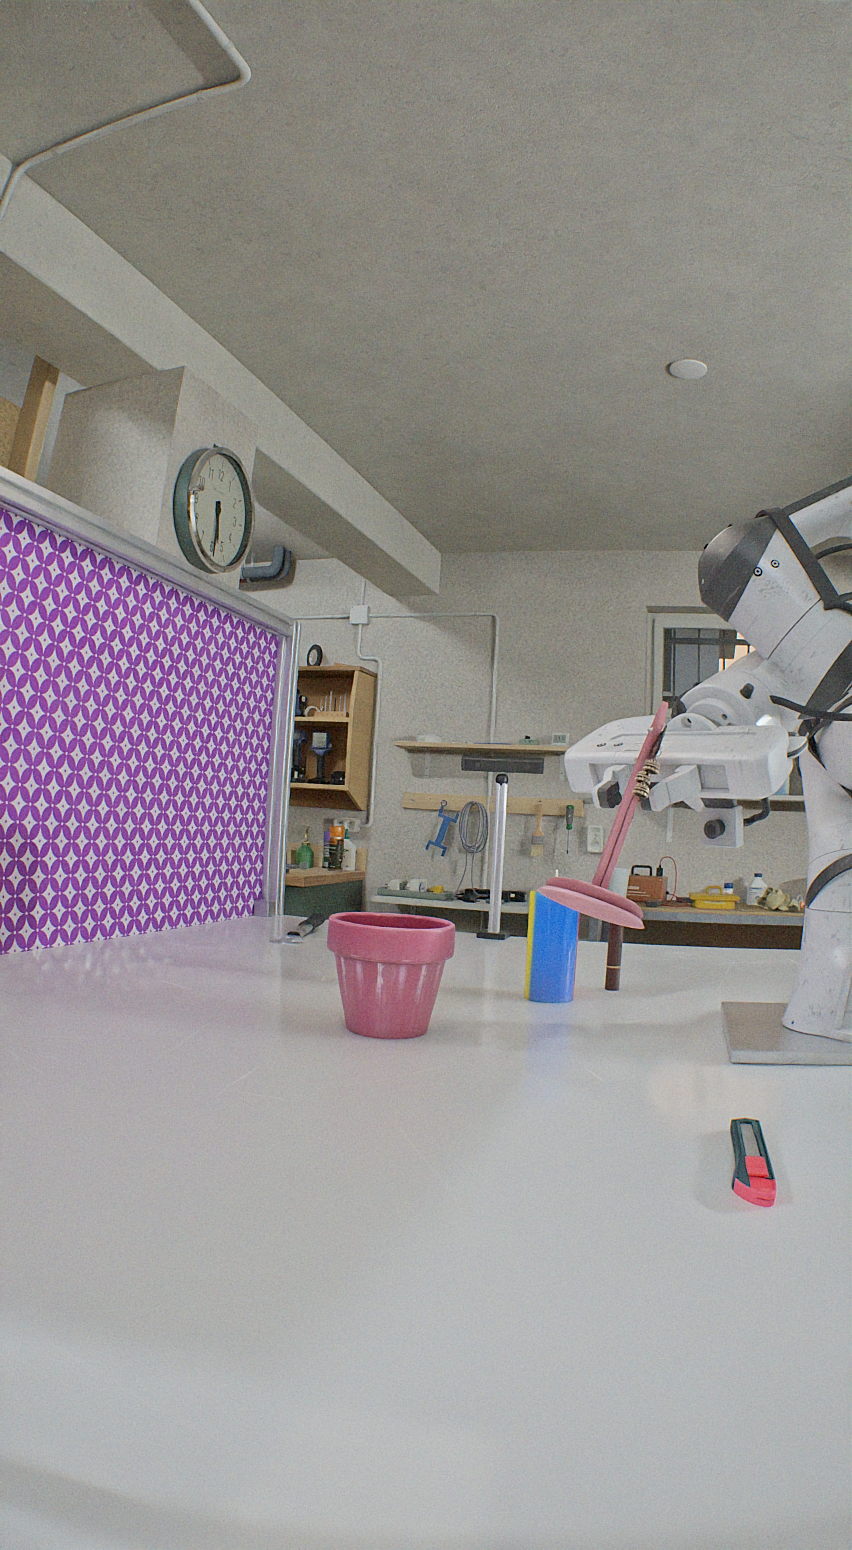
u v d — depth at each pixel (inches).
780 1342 12.66
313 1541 7.51
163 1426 9.63
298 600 167.26
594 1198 20.34
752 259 63.55
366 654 162.30
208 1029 35.42
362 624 162.49
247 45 41.64
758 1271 15.71
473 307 76.79
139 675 58.87
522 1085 30.69
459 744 148.74
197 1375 11.27
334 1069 31.39
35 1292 12.77
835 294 66.28
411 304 76.69
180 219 61.60
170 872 63.42
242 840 74.57
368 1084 29.83
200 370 81.09
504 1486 9.03
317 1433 10.12
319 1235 17.50
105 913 55.35
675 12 37.14
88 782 53.58
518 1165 22.68
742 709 29.23
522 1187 21.08
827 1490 8.04
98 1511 7.24
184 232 63.59
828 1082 30.10
